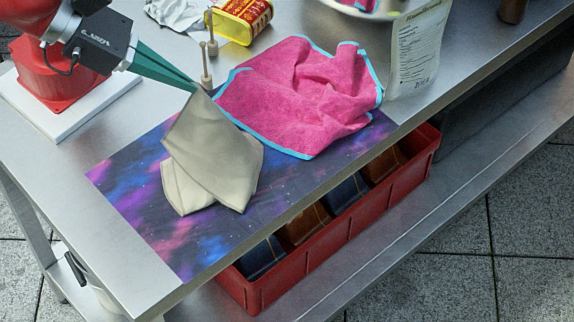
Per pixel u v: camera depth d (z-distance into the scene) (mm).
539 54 1997
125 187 1294
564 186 2258
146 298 1198
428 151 1885
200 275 1231
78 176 1307
